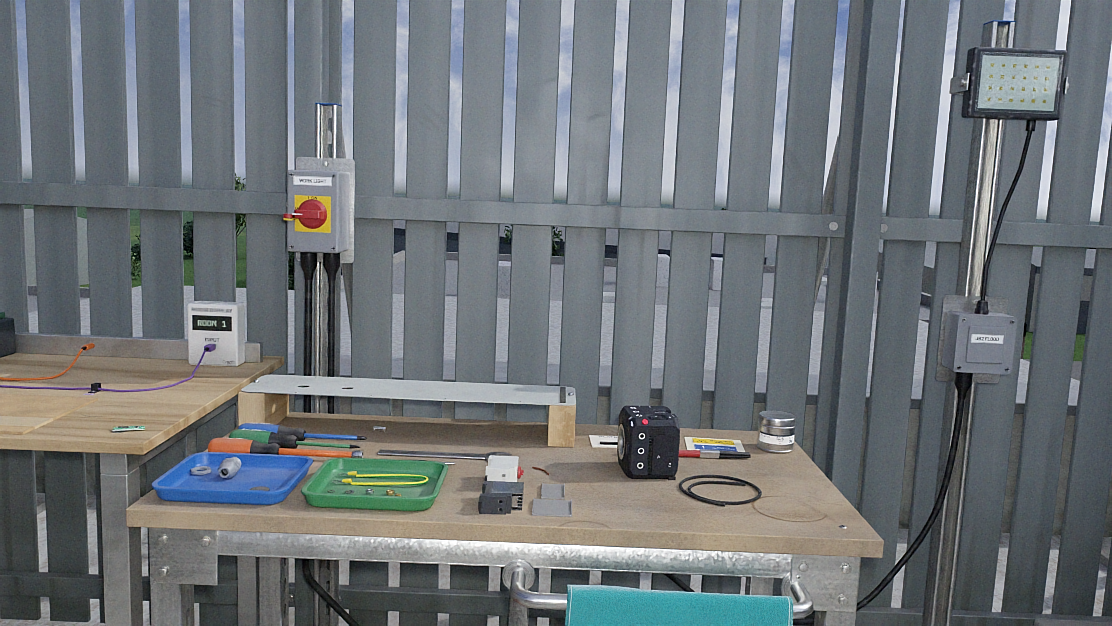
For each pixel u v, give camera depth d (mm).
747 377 2067
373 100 1988
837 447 1994
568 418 1475
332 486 1244
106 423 1372
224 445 1344
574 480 1318
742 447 1517
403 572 2140
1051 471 2091
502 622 2155
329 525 1140
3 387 1565
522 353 2064
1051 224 1983
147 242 2036
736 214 1986
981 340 1695
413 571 2139
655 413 1352
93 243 2038
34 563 2145
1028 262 2025
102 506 1327
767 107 1983
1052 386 2063
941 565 1867
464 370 2071
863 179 1913
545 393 1545
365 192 2016
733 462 1436
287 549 1165
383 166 2008
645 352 2061
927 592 1866
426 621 2156
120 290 2052
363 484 1252
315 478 1221
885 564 2126
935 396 2069
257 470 1298
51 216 2030
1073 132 1984
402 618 2156
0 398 1475
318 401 1790
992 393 2067
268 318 2058
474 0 1957
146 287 2051
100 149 2008
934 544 1842
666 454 1325
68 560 2143
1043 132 1985
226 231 2031
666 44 1966
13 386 1563
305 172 1639
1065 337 2047
